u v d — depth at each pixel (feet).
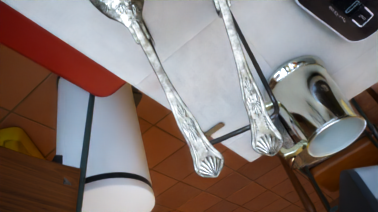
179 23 1.207
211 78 1.471
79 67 2.367
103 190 2.842
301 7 1.318
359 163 5.289
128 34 1.179
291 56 1.517
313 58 1.530
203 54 1.352
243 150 2.023
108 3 0.835
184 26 1.223
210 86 1.508
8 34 2.033
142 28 0.830
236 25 0.903
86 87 2.521
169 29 1.214
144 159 3.424
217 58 1.391
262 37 1.377
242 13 1.256
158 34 1.216
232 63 1.439
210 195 8.050
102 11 0.849
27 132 4.741
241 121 1.787
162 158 6.250
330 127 1.575
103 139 3.199
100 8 0.850
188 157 6.483
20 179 1.980
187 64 1.367
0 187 1.864
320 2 1.250
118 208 3.108
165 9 1.148
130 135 3.434
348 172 0.203
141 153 3.418
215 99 1.587
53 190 2.114
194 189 7.572
